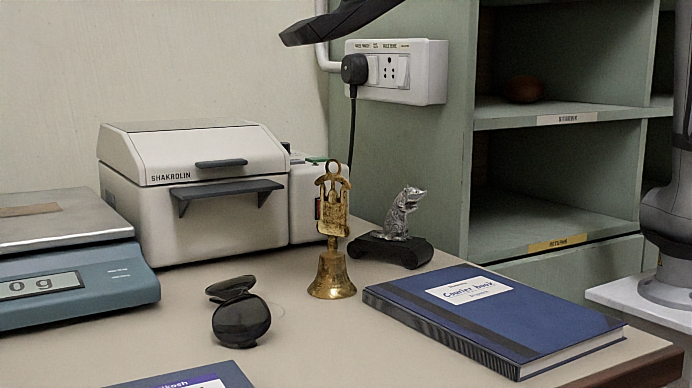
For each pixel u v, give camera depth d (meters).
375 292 0.679
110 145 0.846
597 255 1.040
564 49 1.188
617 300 0.844
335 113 1.150
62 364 0.554
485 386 0.522
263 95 1.114
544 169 1.257
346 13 0.563
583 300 1.042
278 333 0.617
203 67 1.051
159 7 0.999
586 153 1.171
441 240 0.937
